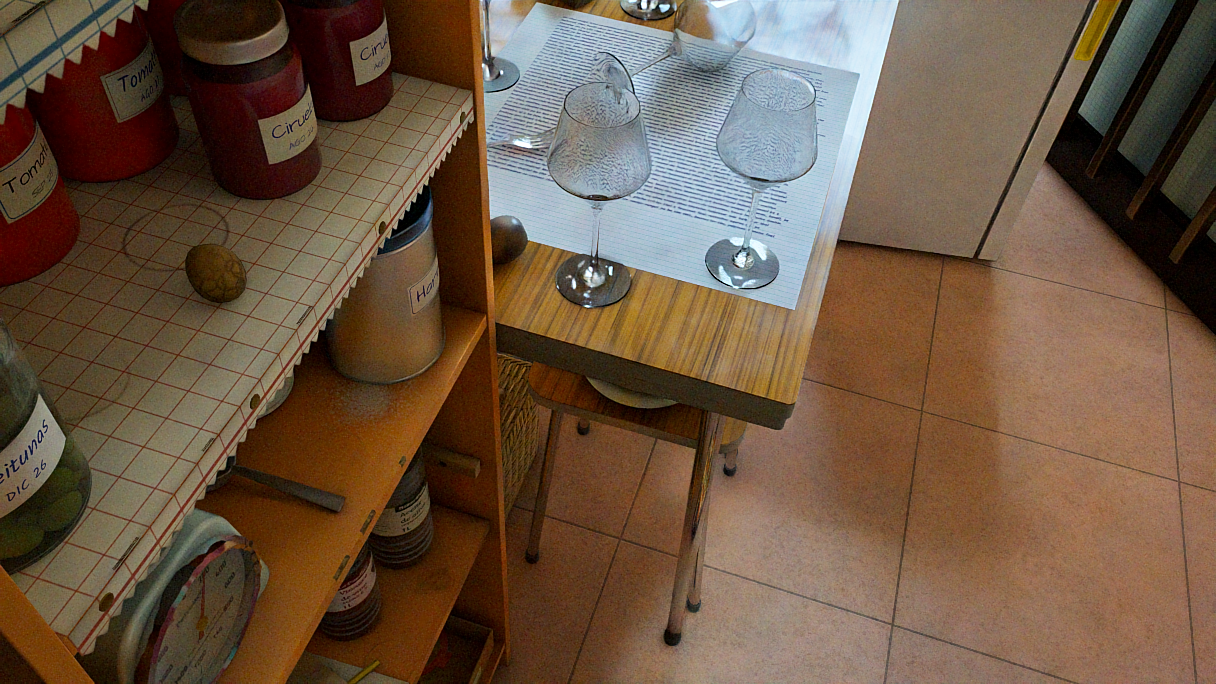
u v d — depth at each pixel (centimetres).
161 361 57.1
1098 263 222.6
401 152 70.8
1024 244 225.5
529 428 167.3
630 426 130.7
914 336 204.8
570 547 168.1
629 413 131.0
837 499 177.4
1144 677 158.7
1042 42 180.8
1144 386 199.2
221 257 58.1
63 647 45.9
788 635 159.8
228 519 79.0
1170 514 179.3
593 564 166.2
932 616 163.4
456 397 106.4
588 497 174.8
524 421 161.9
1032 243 225.9
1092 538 175.1
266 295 60.9
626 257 106.0
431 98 75.3
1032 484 181.9
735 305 102.2
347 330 83.8
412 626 113.0
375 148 70.9
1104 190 228.5
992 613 164.4
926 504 177.8
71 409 54.6
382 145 71.2
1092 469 184.9
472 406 106.7
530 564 165.6
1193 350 206.4
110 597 48.4
